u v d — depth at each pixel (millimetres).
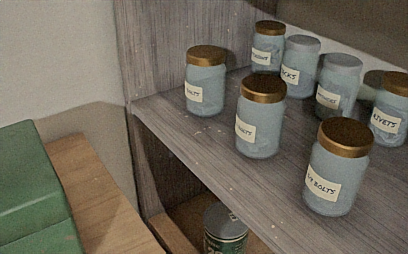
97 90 702
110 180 593
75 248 411
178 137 597
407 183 494
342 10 667
